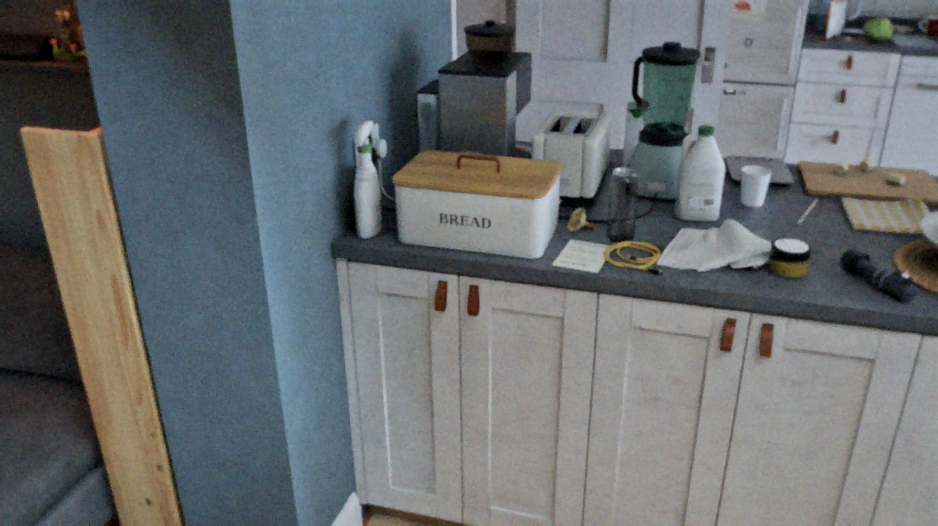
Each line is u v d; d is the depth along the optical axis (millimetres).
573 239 1969
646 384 1898
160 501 2095
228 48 1482
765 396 1811
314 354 1950
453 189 1845
